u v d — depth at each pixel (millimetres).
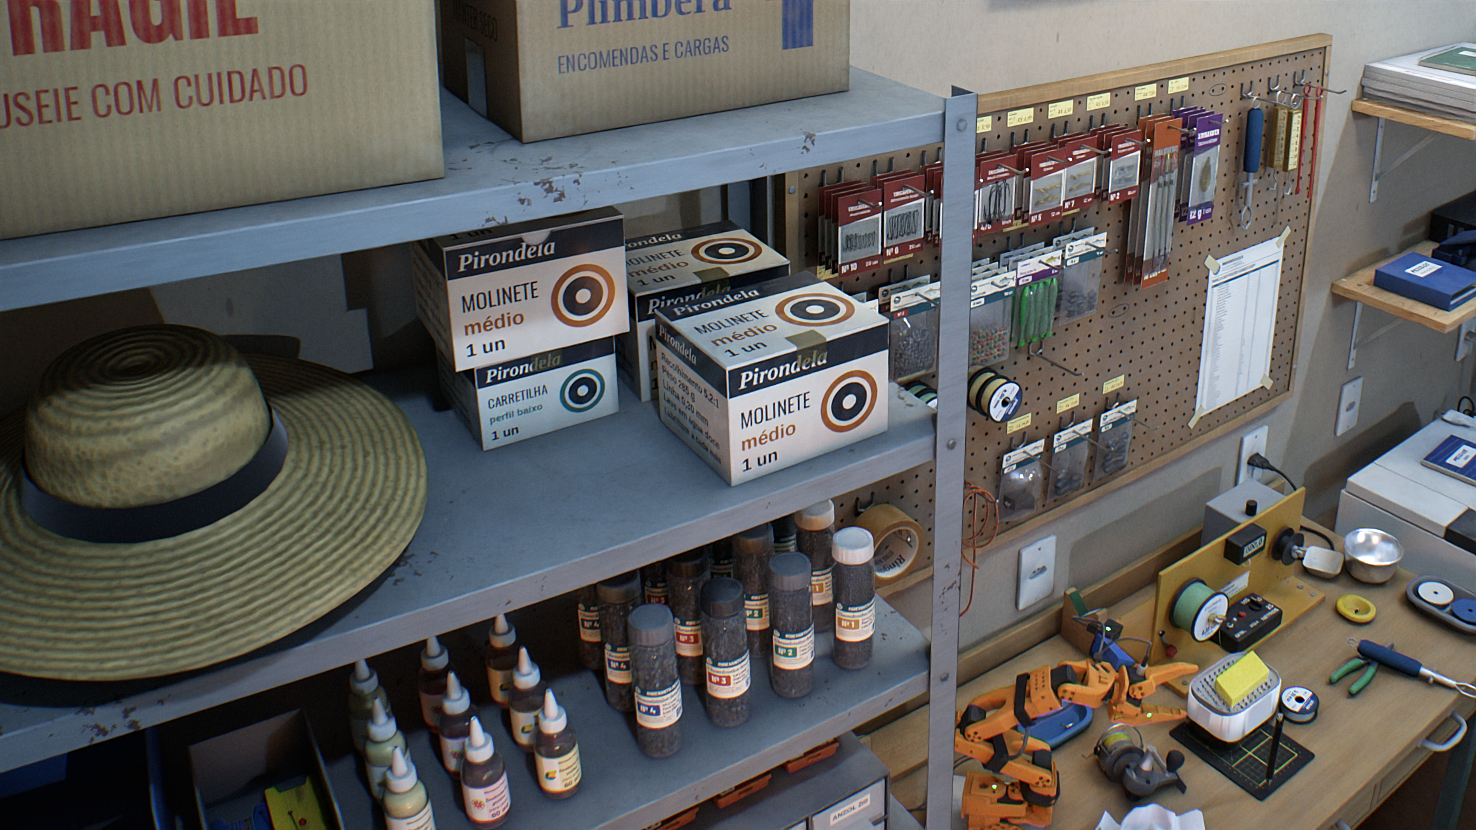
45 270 586
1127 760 1501
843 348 1004
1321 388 2277
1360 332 2340
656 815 912
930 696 1099
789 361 968
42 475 692
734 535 1085
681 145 873
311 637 715
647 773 940
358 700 912
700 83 951
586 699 1025
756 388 950
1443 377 2653
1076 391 1756
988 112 1551
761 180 1330
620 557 858
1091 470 1813
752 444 955
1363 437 2438
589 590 1051
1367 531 2023
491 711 996
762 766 980
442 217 738
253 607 677
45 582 651
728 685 993
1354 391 2350
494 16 878
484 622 1120
